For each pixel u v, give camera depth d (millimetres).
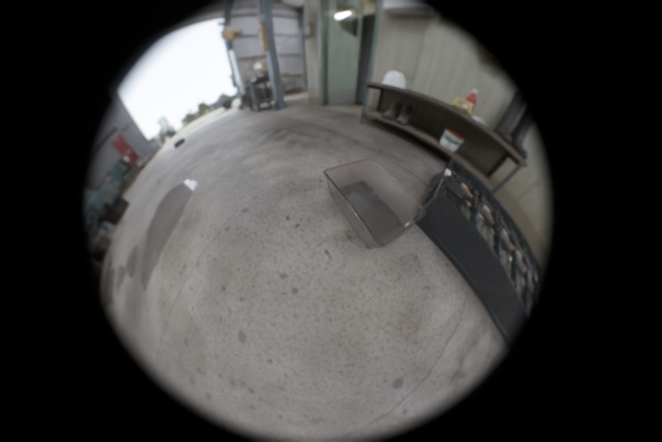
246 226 384
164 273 253
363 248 335
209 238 356
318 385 128
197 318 197
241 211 421
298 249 340
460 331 135
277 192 467
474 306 162
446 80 324
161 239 339
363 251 330
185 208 447
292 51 3049
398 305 236
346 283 284
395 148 696
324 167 549
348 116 1136
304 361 170
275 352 181
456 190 269
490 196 269
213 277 280
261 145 740
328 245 345
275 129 928
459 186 282
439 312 196
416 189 469
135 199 621
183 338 141
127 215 463
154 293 193
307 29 563
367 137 775
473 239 185
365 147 675
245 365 146
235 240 355
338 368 157
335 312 244
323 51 829
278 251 337
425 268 281
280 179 511
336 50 852
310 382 134
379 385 110
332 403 90
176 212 435
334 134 790
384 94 817
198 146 1056
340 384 127
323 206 423
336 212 408
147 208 483
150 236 342
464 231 208
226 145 850
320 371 153
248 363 151
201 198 478
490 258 138
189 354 115
